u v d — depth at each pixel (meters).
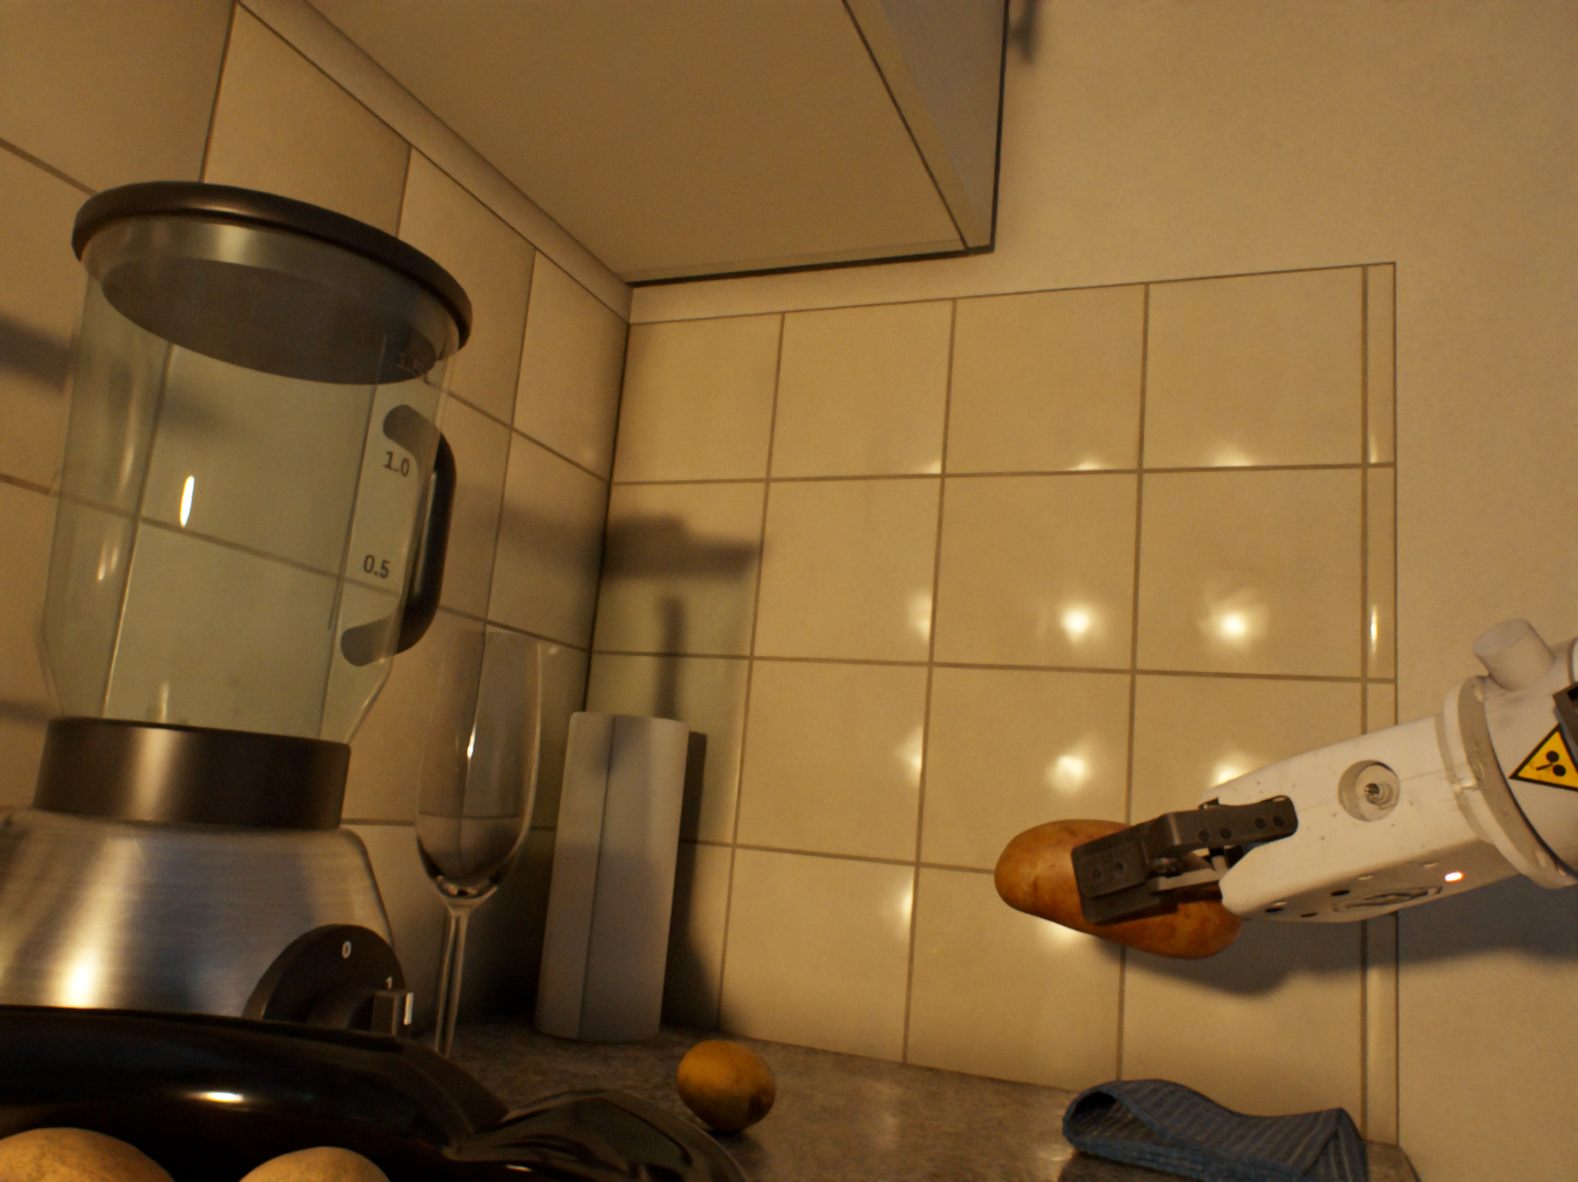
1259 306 0.874
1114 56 0.955
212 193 0.409
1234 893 0.438
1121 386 0.900
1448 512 0.801
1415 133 0.858
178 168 0.633
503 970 0.913
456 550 0.853
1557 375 0.793
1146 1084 0.694
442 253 0.834
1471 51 0.855
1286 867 0.423
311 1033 0.295
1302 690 0.813
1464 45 0.857
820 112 0.778
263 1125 0.280
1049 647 0.881
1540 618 0.769
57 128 0.570
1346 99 0.880
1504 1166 0.719
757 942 0.919
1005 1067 0.835
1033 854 0.522
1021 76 0.982
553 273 0.962
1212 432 0.869
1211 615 0.844
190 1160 0.277
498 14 0.708
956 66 0.833
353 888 0.429
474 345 0.869
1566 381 0.791
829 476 0.975
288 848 0.408
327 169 0.732
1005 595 0.901
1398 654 0.795
